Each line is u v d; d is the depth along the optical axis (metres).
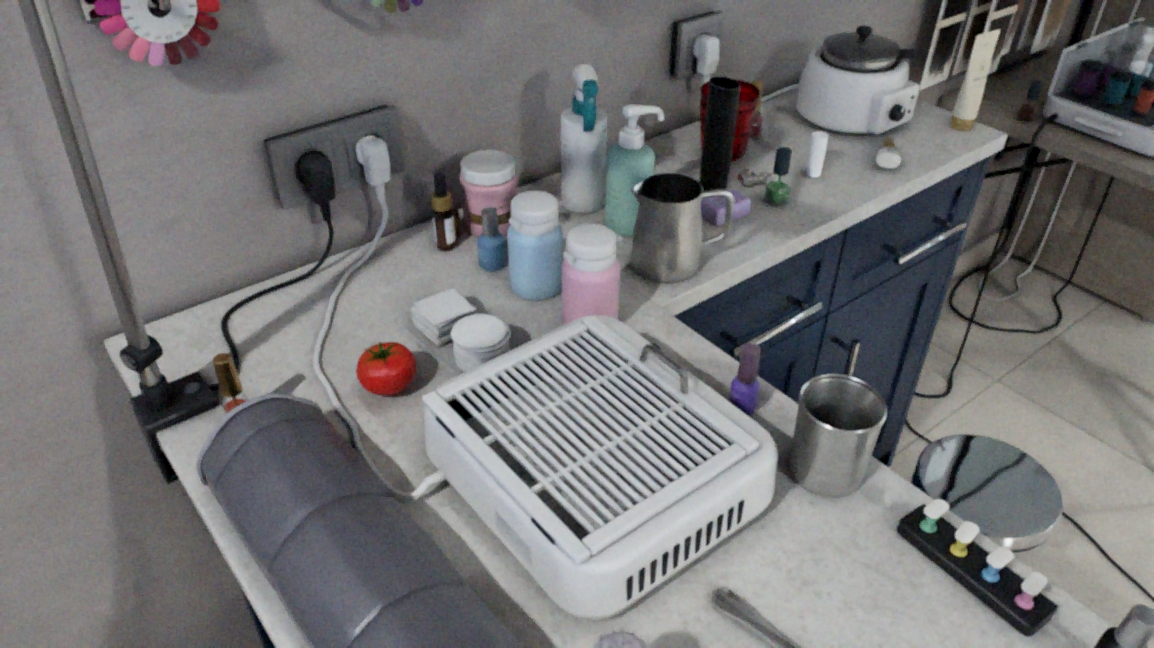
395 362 0.863
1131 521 1.734
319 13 0.947
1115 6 2.019
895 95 1.305
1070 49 1.704
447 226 1.077
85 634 1.161
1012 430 1.931
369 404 0.882
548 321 0.990
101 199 0.712
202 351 0.946
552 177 1.251
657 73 1.311
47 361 0.949
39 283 0.904
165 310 1.006
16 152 0.832
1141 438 1.913
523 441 0.777
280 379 0.911
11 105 0.810
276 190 1.013
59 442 1.004
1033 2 1.834
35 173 0.851
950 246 1.470
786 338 1.272
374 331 0.974
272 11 0.915
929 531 0.744
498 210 1.104
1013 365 2.103
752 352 0.828
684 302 1.040
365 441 0.842
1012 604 0.688
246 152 0.973
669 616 0.693
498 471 0.705
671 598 0.706
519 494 0.686
